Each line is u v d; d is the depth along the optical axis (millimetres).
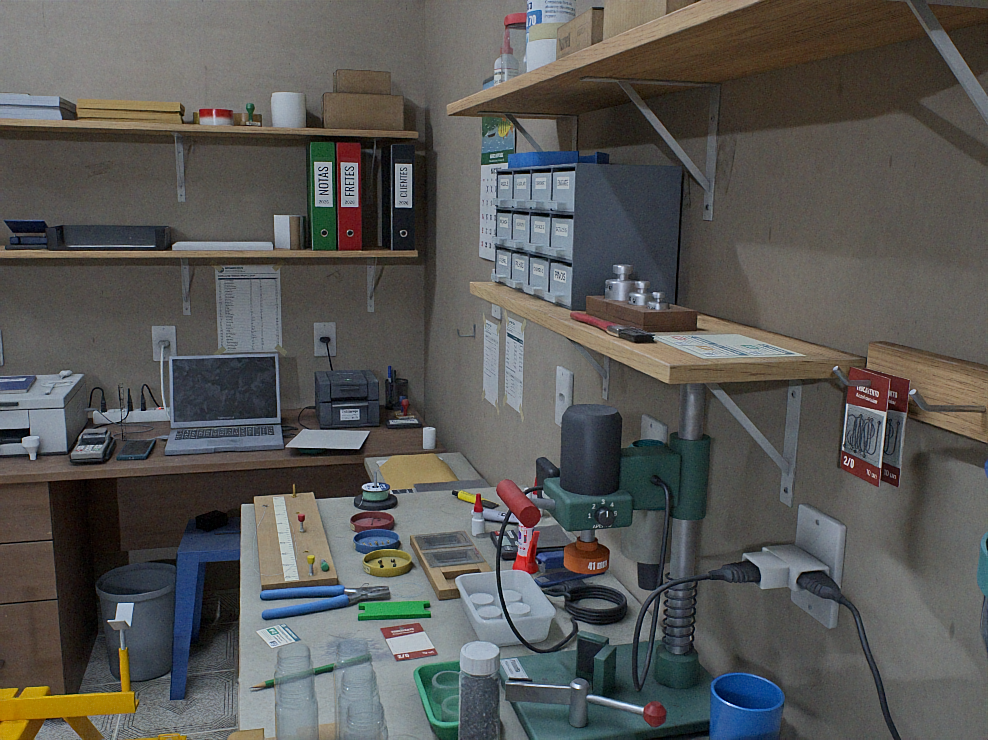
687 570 1139
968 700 800
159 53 2850
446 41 2731
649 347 949
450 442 2866
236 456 2582
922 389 814
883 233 886
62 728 2555
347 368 3189
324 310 3130
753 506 1135
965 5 671
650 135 1386
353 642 1304
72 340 2944
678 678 1152
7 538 2437
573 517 1051
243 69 2921
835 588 927
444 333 2899
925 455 841
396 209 2879
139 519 3036
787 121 1036
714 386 1007
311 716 1119
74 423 2685
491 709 926
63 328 2930
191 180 2944
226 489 3091
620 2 1074
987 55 756
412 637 1318
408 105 3072
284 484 3138
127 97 2851
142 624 2752
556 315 1188
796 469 1042
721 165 1183
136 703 1817
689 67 1039
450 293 2793
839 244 953
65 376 2806
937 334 821
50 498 2456
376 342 3197
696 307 1262
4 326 2885
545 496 1119
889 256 879
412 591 1473
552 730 1060
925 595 847
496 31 2196
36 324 2908
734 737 993
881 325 894
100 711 1786
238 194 2988
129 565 2932
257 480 3112
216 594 3215
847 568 958
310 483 3161
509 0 2082
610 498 1061
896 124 864
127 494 3011
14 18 2733
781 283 1059
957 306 797
